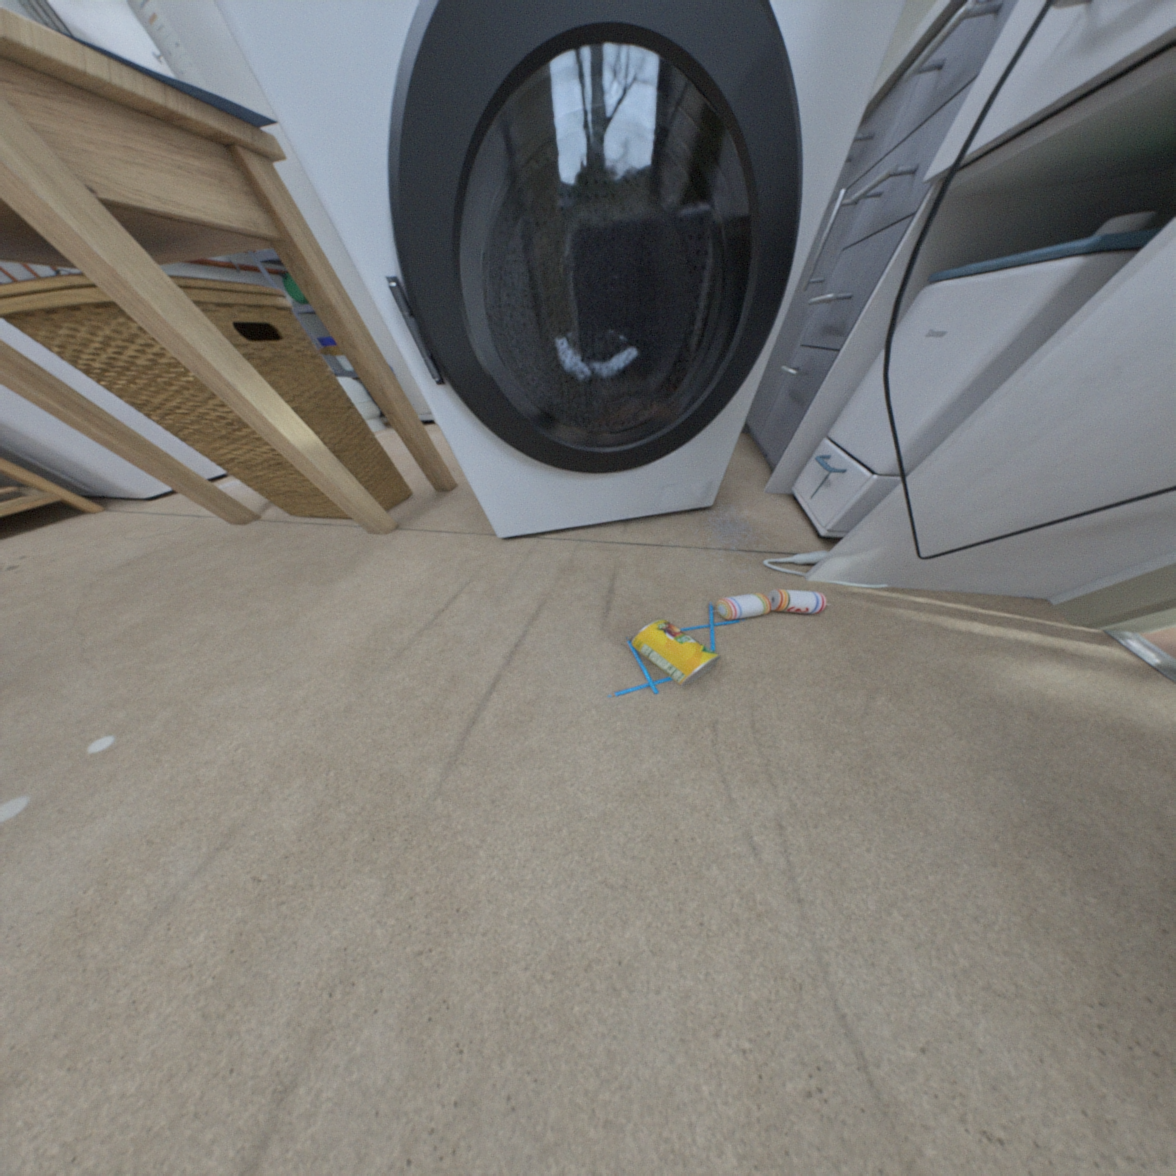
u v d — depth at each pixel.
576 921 0.245
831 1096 0.184
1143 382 0.249
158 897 0.269
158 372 0.512
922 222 0.421
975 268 0.372
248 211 0.460
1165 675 0.378
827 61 0.272
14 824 0.318
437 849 0.285
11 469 0.851
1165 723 0.336
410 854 0.283
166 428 0.641
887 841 0.273
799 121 0.280
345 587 0.609
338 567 0.667
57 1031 0.217
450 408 0.444
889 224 0.490
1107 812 0.280
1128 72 0.241
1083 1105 0.179
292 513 0.870
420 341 0.357
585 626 0.494
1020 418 0.284
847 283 0.593
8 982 0.236
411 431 0.799
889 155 0.522
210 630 0.532
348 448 0.736
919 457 0.447
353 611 0.551
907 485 0.361
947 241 0.431
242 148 0.432
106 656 0.497
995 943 0.226
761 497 0.828
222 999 0.224
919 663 0.410
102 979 0.234
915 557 0.458
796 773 0.317
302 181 1.055
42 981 0.235
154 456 0.688
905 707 0.365
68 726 0.403
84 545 0.815
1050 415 0.278
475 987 0.222
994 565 0.445
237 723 0.394
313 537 0.782
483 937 0.241
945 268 0.452
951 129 0.364
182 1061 0.205
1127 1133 0.172
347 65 0.229
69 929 0.256
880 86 0.555
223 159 0.429
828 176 0.332
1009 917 0.235
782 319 0.442
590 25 0.221
